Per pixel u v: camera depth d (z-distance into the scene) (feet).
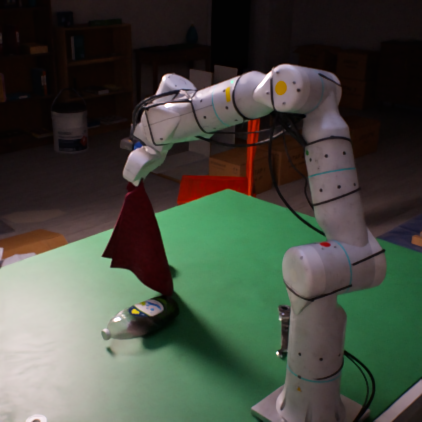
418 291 7.049
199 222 8.659
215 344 6.013
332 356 4.738
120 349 5.911
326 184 4.635
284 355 5.881
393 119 24.852
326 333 4.645
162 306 6.220
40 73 19.947
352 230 4.622
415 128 23.650
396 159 20.163
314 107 4.713
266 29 28.141
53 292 6.849
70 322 6.315
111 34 22.365
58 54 20.474
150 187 17.418
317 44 28.009
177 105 5.256
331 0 27.615
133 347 5.943
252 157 12.033
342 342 4.766
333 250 4.552
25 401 5.242
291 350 4.851
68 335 6.108
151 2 23.293
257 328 6.280
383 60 25.152
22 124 20.876
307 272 4.431
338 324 4.655
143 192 6.352
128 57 22.090
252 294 6.890
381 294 6.964
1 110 20.234
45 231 14.403
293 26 29.235
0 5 19.330
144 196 6.367
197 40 24.426
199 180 13.532
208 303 6.696
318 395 4.841
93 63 21.110
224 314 6.503
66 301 6.682
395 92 25.139
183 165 19.095
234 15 31.363
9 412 5.123
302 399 4.885
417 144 21.733
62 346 5.943
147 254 6.512
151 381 5.492
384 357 5.902
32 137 20.549
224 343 6.031
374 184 17.997
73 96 21.228
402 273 7.427
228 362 5.761
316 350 4.700
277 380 5.543
